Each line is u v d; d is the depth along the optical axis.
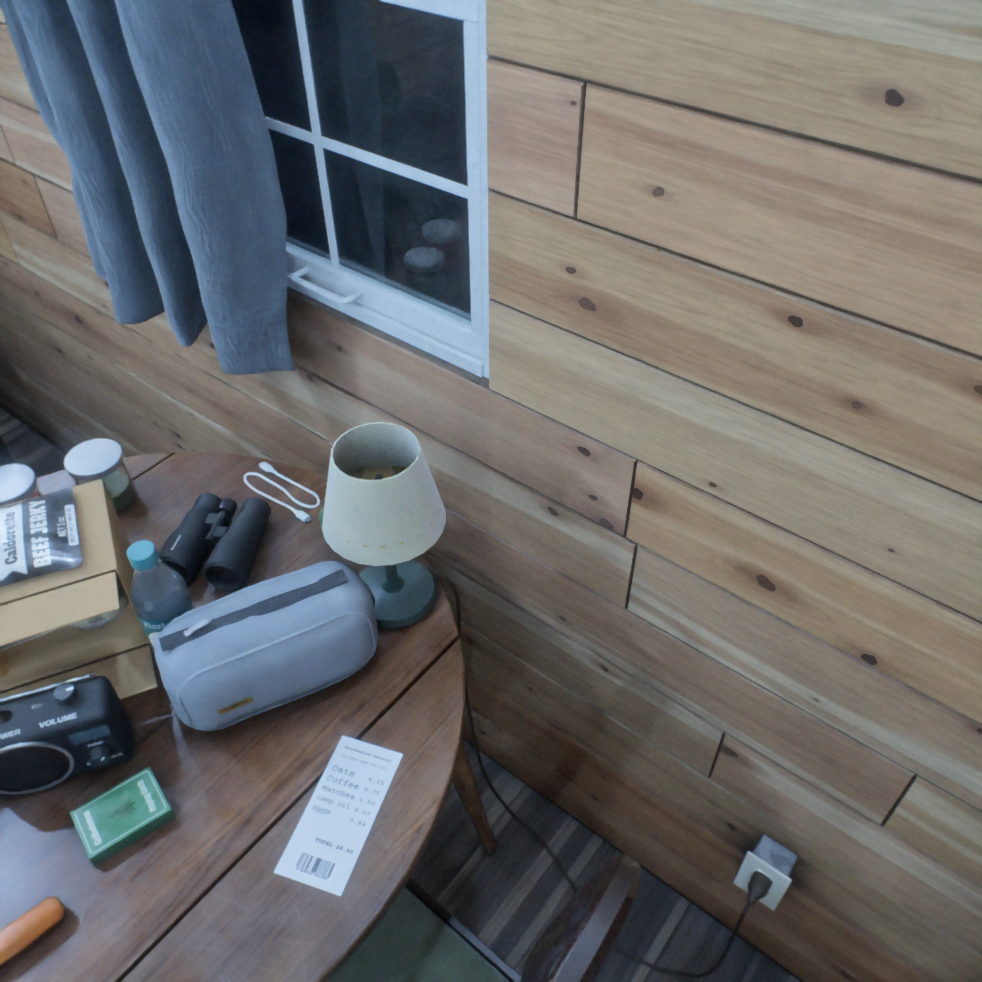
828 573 0.958
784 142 0.727
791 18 0.669
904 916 1.220
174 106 1.011
